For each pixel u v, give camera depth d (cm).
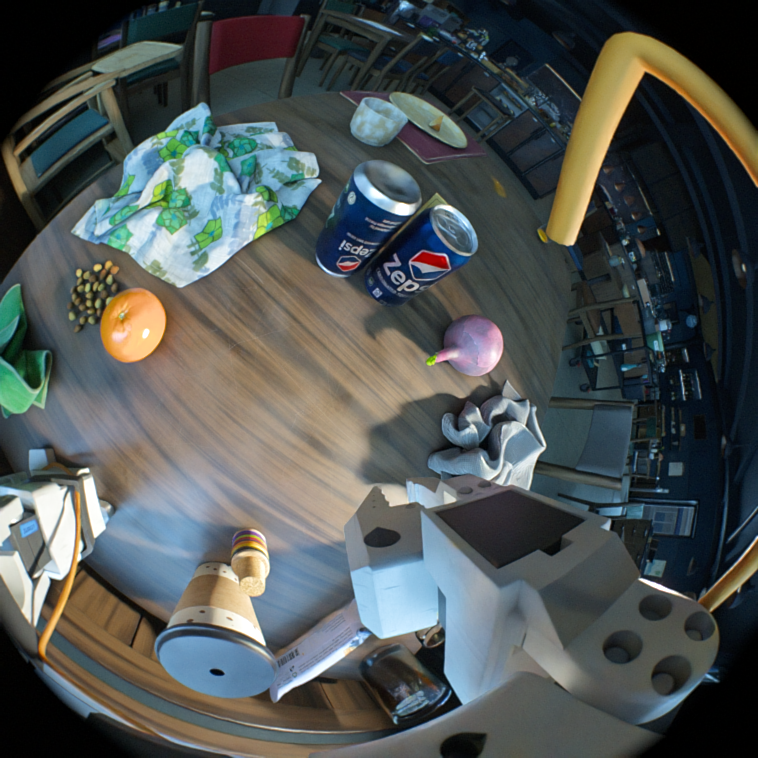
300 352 23.0
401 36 65.5
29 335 7.7
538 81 256.4
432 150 37.5
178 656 5.6
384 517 8.9
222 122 18.5
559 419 197.7
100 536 10.7
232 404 19.6
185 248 17.7
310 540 21.3
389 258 21.6
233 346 20.0
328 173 26.2
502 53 225.8
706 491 242.3
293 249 23.4
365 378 26.0
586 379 250.5
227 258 19.3
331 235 19.6
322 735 9.6
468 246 18.8
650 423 222.2
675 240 232.0
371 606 5.9
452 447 30.8
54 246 8.5
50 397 9.6
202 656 6.4
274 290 22.2
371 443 25.6
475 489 9.6
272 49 23.0
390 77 100.6
